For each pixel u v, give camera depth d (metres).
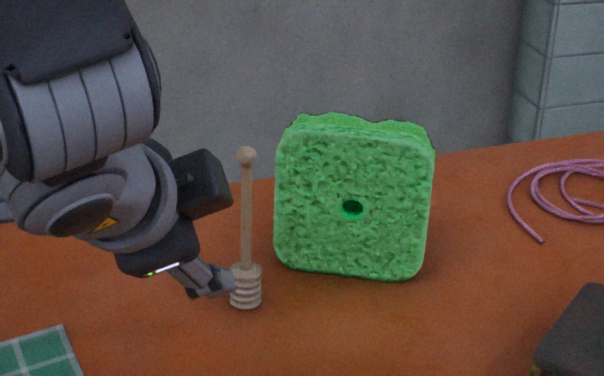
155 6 1.562
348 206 0.671
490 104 1.889
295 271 0.685
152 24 1.575
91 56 0.282
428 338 0.625
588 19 1.756
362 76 1.759
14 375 0.571
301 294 0.662
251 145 1.744
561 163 0.829
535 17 1.780
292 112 1.743
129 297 0.650
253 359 0.600
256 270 0.637
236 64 1.661
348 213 0.665
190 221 0.442
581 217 0.755
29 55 0.274
